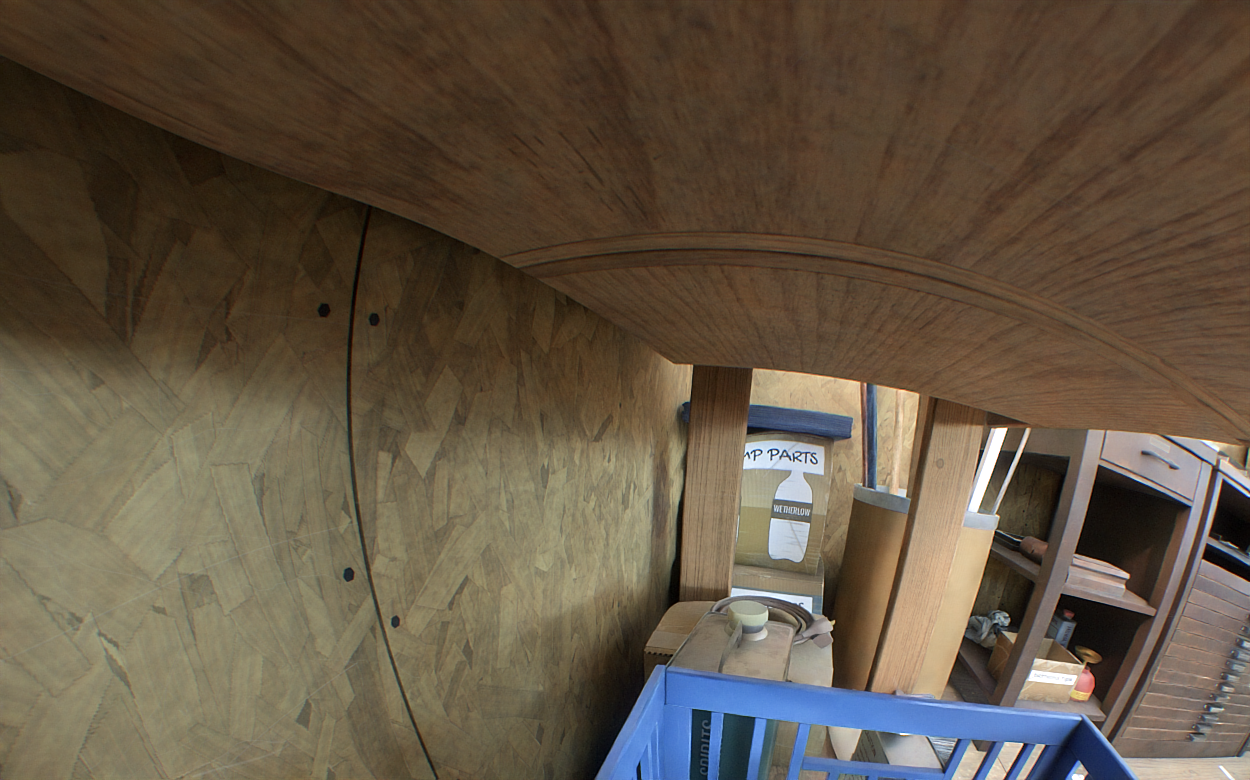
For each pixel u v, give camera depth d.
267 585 0.114
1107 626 0.976
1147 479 0.608
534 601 0.377
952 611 0.855
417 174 0.051
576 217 0.107
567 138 0.057
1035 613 0.775
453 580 0.257
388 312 0.135
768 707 0.272
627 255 0.149
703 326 0.281
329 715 0.158
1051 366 0.206
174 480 0.054
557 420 0.352
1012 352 0.208
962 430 0.545
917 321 0.204
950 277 0.134
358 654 0.178
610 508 0.530
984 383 0.311
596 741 0.592
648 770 0.257
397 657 0.210
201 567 0.076
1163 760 0.908
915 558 0.646
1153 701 0.830
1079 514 0.664
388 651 0.205
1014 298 0.133
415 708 0.229
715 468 0.614
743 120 0.056
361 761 0.181
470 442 0.243
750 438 0.787
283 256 0.058
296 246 0.061
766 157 0.073
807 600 0.889
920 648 0.719
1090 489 0.637
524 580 0.354
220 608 0.088
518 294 0.235
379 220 0.093
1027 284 0.116
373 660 0.190
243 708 0.103
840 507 1.292
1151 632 0.748
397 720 0.212
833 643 1.043
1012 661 0.848
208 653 0.083
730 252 0.147
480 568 0.286
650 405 0.602
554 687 0.442
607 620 0.585
